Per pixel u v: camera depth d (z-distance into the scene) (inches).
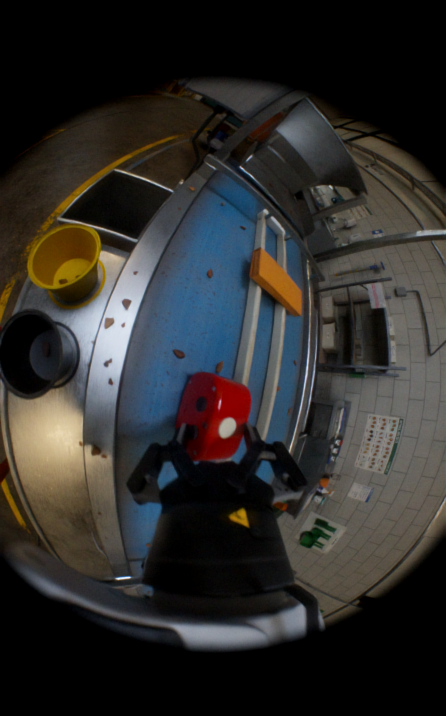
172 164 33.54
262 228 12.24
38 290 4.32
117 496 6.41
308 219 17.50
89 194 4.22
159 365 8.38
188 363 9.44
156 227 6.59
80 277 4.13
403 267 31.50
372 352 49.23
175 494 3.11
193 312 9.50
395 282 37.37
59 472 4.87
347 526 29.84
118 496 6.45
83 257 5.52
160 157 29.01
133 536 6.38
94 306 6.58
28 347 4.17
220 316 10.75
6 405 3.19
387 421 37.18
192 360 9.60
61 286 3.69
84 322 6.33
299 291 14.04
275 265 11.32
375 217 36.81
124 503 6.59
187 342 9.35
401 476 22.39
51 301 4.97
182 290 8.96
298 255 19.98
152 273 6.90
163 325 8.41
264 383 13.99
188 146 34.42
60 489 4.59
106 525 4.81
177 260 8.58
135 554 5.96
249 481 3.58
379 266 42.21
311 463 43.59
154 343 8.16
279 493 3.19
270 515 2.08
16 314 2.54
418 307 28.13
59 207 15.79
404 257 29.35
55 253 3.86
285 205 15.02
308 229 17.60
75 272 5.52
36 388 3.80
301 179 14.57
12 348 2.97
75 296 5.34
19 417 3.76
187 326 9.30
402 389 34.38
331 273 70.45
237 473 3.60
